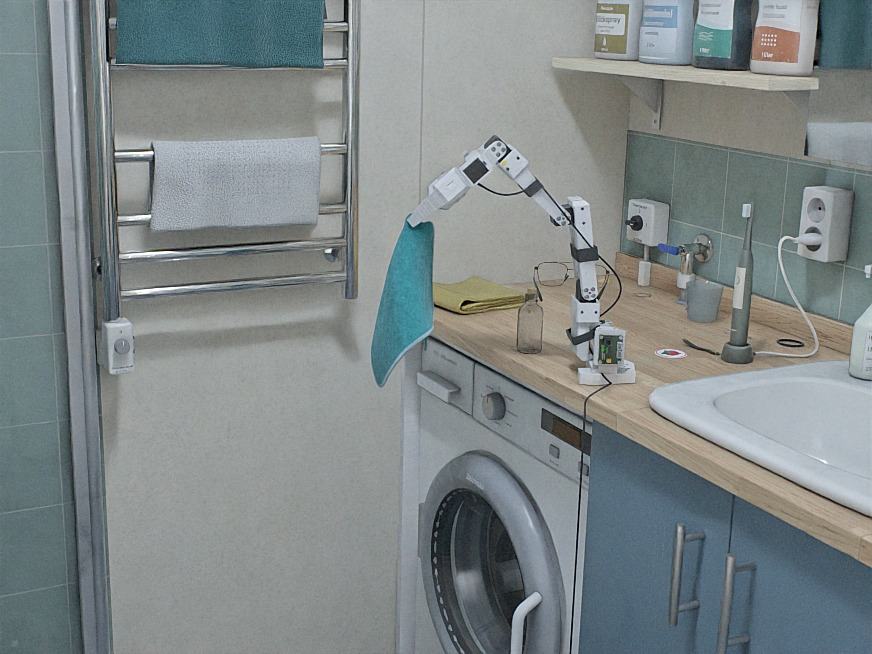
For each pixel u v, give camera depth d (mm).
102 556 2040
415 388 2292
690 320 2112
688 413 1570
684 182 2261
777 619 1413
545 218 2360
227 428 2151
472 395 2111
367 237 2190
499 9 2204
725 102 2144
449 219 2260
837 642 1330
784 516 1356
